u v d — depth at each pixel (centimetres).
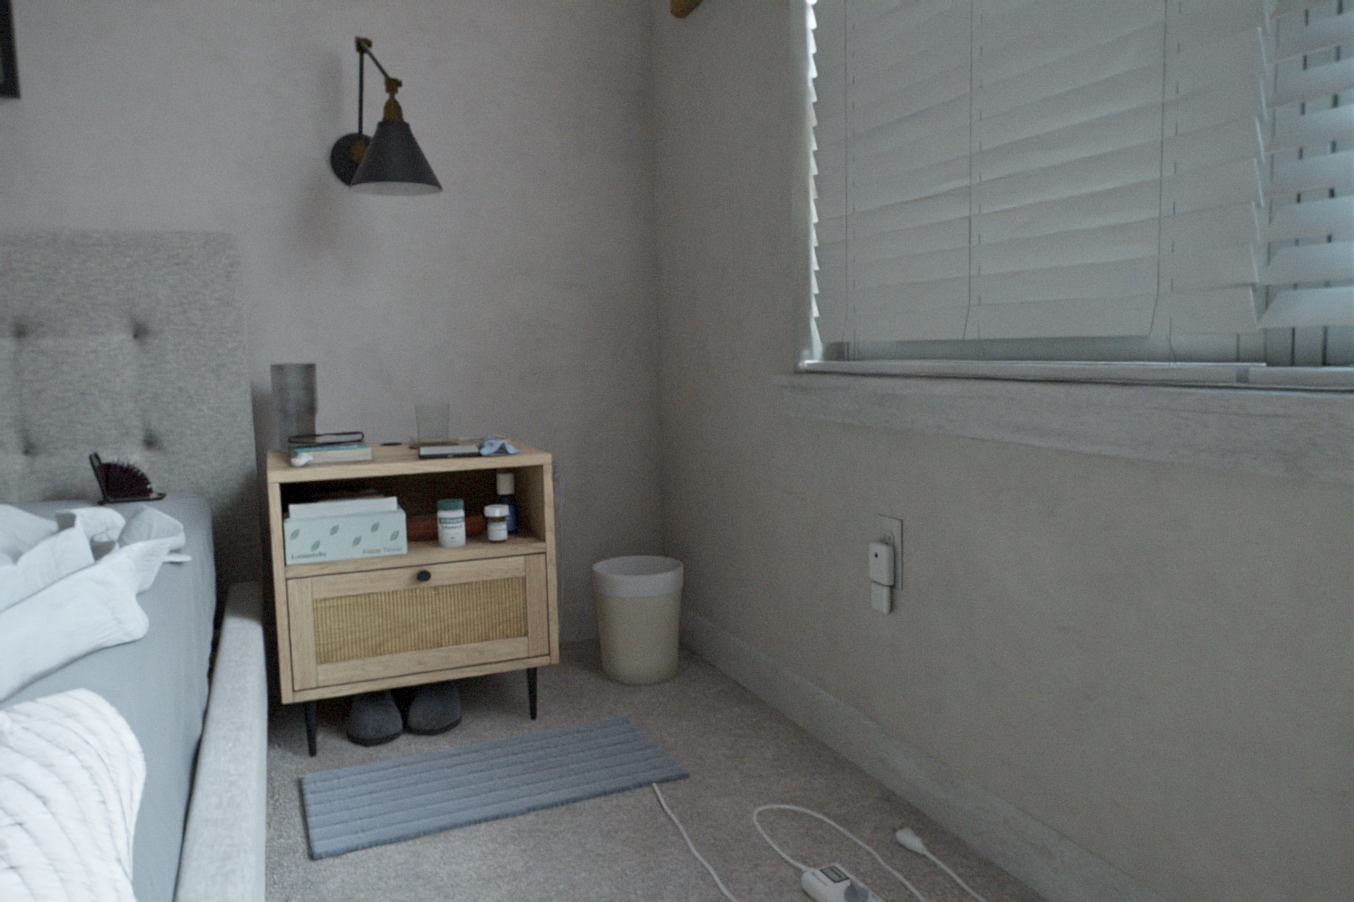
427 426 230.3
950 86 145.9
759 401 199.8
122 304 194.1
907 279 159.3
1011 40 134.2
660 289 246.3
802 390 180.1
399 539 181.3
